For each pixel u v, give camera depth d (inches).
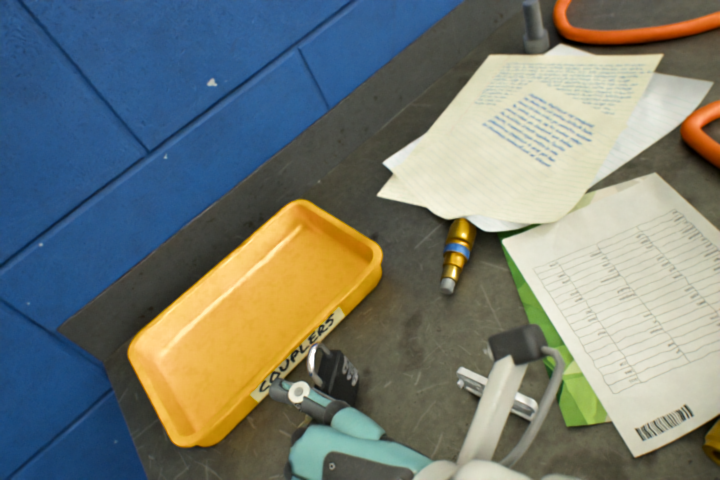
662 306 14.95
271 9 21.32
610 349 14.71
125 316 22.76
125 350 22.95
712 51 21.25
